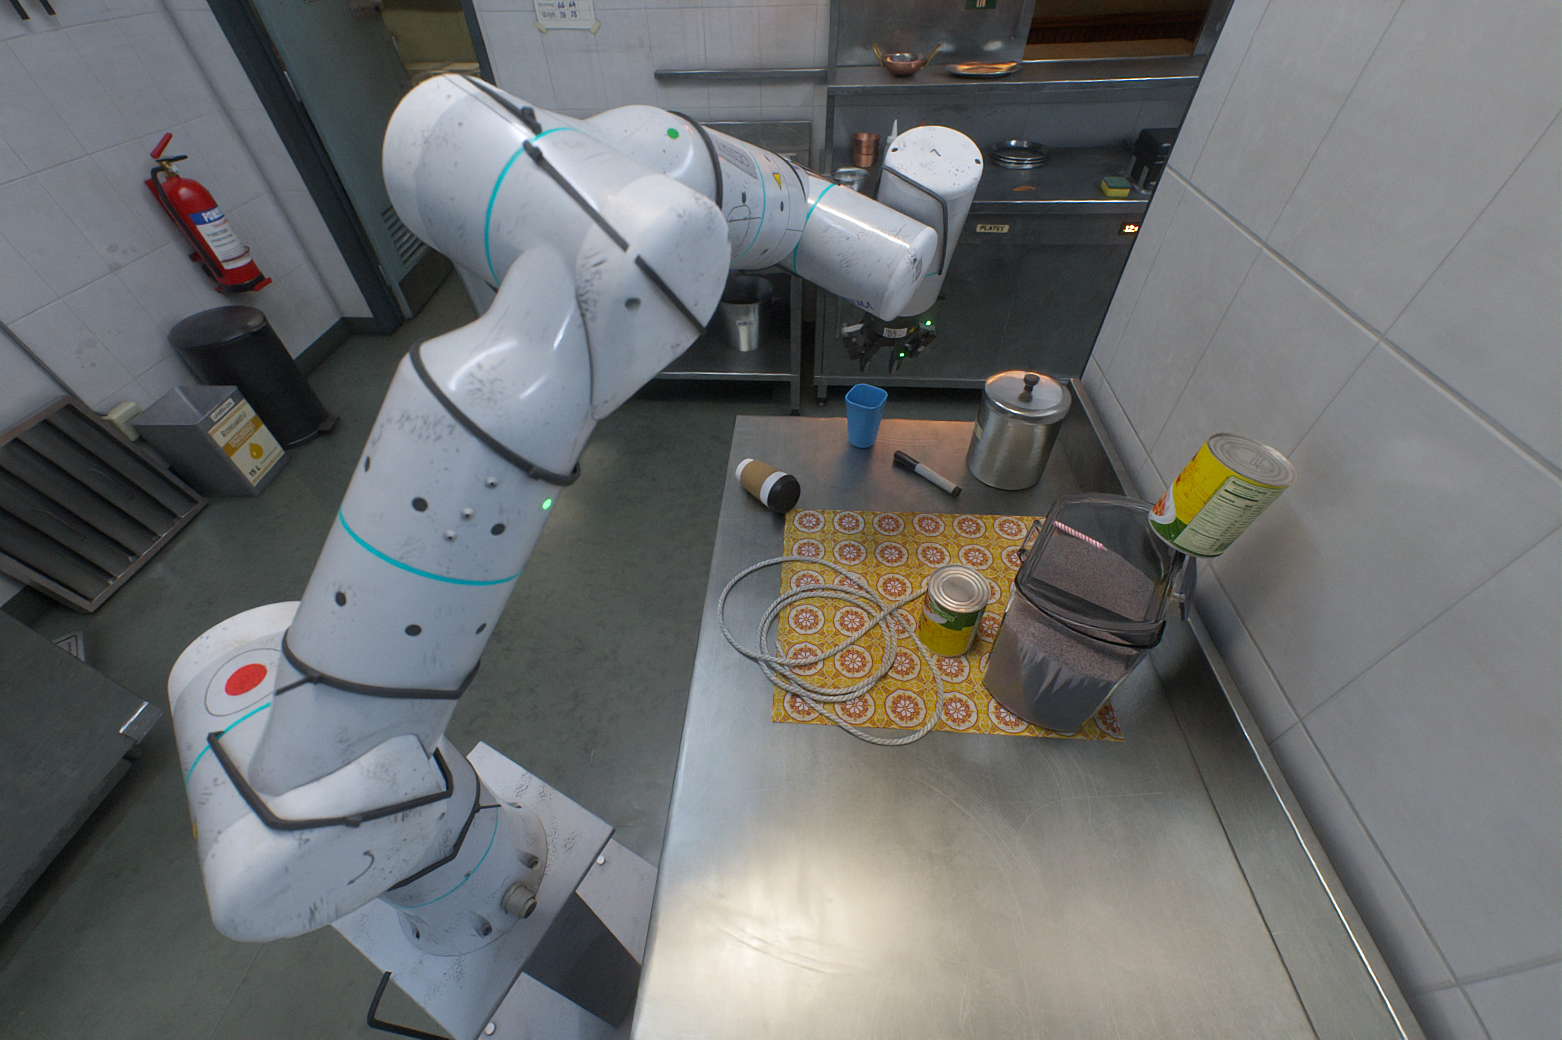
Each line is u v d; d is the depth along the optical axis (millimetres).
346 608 328
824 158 2353
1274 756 638
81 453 2048
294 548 2174
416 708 361
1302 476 613
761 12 2175
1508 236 448
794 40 2223
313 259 2963
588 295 305
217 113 2511
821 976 588
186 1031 1258
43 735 1357
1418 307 507
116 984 1317
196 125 2431
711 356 2580
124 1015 1281
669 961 600
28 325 1946
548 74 2355
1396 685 514
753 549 971
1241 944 599
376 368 3000
